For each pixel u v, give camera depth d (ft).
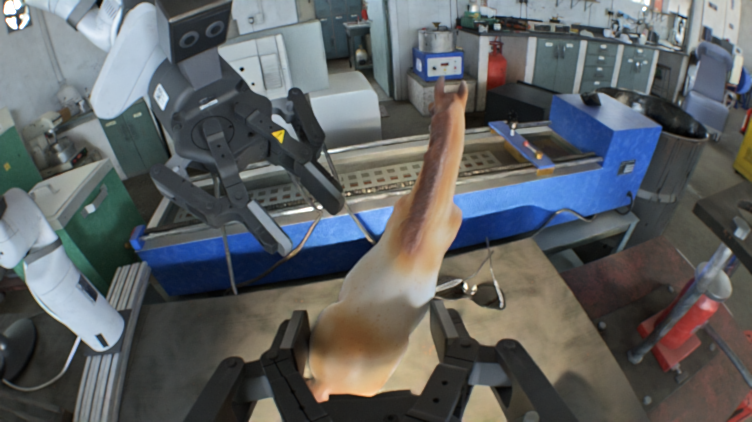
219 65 0.630
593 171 2.572
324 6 16.830
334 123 4.378
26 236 0.967
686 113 3.236
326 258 2.649
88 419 1.085
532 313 1.591
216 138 0.641
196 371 1.478
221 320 1.756
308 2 17.677
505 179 2.551
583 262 4.424
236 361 0.398
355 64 14.528
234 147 0.667
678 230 5.006
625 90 3.976
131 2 0.662
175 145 0.635
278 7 9.062
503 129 3.027
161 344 1.613
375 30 12.055
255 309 1.813
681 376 1.365
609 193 2.816
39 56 6.876
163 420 1.233
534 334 1.487
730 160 6.919
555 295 1.655
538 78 9.992
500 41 10.798
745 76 10.037
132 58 0.555
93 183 2.690
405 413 0.304
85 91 8.258
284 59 1.163
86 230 2.496
